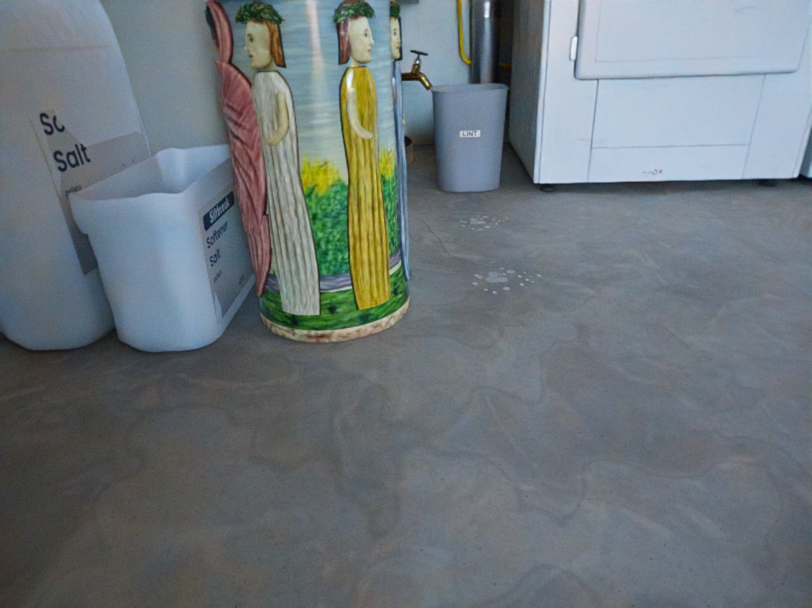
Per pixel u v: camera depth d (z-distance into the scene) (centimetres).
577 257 108.0
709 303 88.2
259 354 79.3
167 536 50.6
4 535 51.3
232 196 89.0
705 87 135.8
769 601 42.7
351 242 75.9
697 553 46.8
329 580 45.8
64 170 75.7
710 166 144.0
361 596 44.4
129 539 50.4
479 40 196.9
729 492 52.7
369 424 64.0
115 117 88.0
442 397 68.2
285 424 64.6
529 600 43.5
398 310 85.7
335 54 66.1
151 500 54.6
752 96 136.0
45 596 45.5
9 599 45.3
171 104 101.3
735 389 67.4
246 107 68.5
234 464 58.8
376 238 77.4
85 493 55.8
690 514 50.5
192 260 75.5
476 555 47.5
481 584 45.0
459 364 74.9
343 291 79.1
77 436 64.1
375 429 63.2
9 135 68.4
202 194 76.1
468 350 78.1
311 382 72.3
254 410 67.3
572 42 132.0
